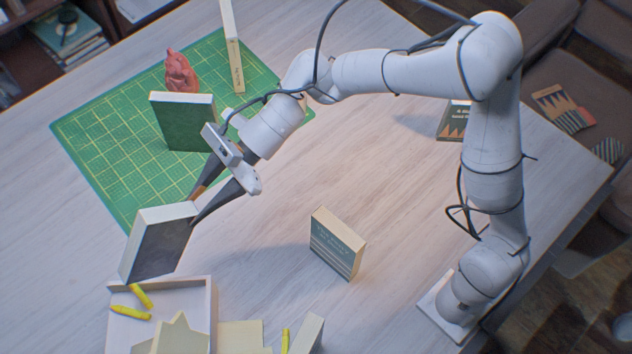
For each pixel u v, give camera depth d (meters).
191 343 0.997
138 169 1.365
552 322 2.020
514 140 0.758
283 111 0.897
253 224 1.301
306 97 1.414
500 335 1.989
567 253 1.916
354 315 1.198
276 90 0.889
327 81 0.892
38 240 1.261
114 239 1.269
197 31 1.614
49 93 1.479
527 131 1.470
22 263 1.231
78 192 1.328
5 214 1.291
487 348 1.963
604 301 2.068
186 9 1.659
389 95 1.516
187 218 0.940
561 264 1.984
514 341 1.979
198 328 1.109
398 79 0.745
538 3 2.004
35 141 1.399
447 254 1.279
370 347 1.164
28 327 1.158
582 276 2.117
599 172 1.411
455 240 1.298
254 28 1.628
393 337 1.177
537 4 2.001
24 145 1.391
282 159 1.397
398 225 1.313
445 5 2.864
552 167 1.414
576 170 1.412
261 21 1.644
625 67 2.688
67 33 1.996
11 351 1.132
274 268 1.247
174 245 0.980
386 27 1.649
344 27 1.643
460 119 1.349
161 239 0.940
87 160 1.373
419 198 1.353
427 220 1.323
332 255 1.183
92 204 1.313
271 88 1.511
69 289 1.204
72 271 1.226
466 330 1.171
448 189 1.369
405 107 1.496
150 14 2.117
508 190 0.792
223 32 1.613
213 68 1.541
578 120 1.854
